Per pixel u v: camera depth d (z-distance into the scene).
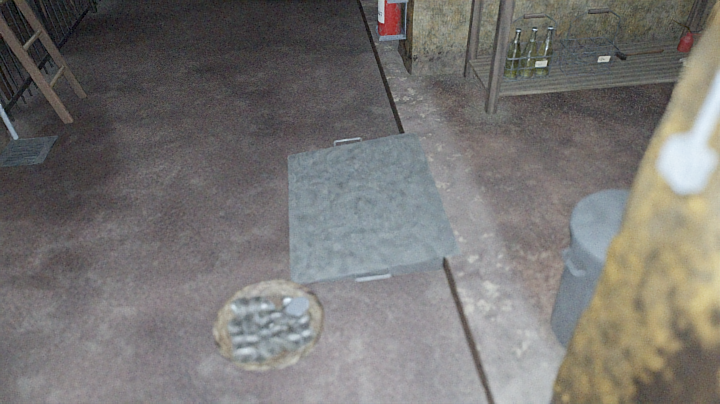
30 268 2.450
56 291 2.339
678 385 1.084
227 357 2.002
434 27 3.400
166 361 2.051
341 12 4.761
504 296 2.143
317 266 2.381
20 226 2.674
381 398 1.909
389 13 3.477
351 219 2.581
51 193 2.873
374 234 2.480
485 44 3.515
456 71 3.625
